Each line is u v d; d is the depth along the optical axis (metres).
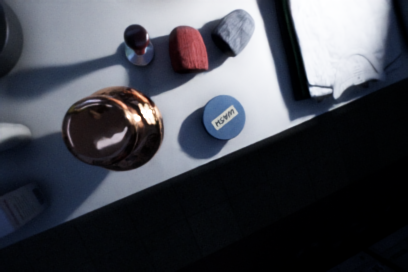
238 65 0.500
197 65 0.428
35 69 0.419
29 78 0.418
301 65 0.497
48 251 1.239
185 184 1.374
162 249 1.374
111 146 0.219
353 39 0.505
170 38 0.429
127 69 0.452
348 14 0.497
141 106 0.326
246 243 1.490
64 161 0.441
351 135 1.599
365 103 1.603
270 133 0.528
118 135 0.219
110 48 0.443
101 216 1.285
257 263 1.519
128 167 0.339
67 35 0.425
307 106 0.543
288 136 1.495
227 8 0.485
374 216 1.699
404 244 1.526
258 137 0.523
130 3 0.444
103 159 0.220
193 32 0.427
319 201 1.585
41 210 0.408
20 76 0.414
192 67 0.424
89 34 0.433
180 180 1.365
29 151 0.427
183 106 0.481
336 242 1.643
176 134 0.483
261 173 1.474
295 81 0.519
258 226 1.499
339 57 0.502
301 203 1.555
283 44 0.518
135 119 0.234
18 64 0.412
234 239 1.470
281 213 1.528
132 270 1.345
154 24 0.457
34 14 0.412
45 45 0.419
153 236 1.356
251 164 1.454
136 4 0.447
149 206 1.338
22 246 1.210
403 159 1.716
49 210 0.441
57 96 0.430
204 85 0.487
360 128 1.611
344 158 1.601
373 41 0.514
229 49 0.473
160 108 0.472
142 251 1.349
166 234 1.372
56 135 0.434
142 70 0.459
